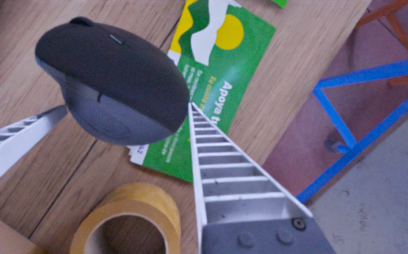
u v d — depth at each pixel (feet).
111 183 0.777
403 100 3.549
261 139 0.829
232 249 0.179
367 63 3.451
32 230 0.756
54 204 0.759
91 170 0.767
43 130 0.430
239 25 0.788
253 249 0.180
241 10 0.786
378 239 1.095
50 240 0.763
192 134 0.376
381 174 1.079
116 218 0.784
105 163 0.771
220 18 0.780
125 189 0.718
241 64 0.796
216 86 0.790
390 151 1.079
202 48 0.778
